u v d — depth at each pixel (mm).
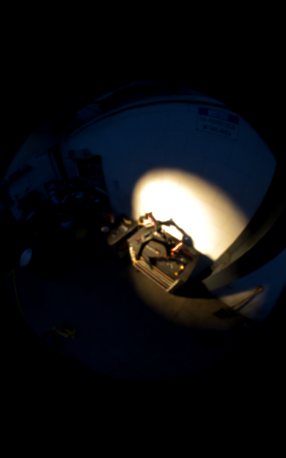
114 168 1631
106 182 2084
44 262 1841
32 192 3377
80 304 1590
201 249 1341
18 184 2521
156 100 543
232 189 697
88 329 1284
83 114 1312
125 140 1123
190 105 439
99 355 946
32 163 2666
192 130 614
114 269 2136
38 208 2731
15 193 2563
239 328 1051
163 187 1222
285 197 249
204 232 1166
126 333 1315
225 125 402
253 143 334
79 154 1762
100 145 1487
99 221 1884
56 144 3035
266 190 457
